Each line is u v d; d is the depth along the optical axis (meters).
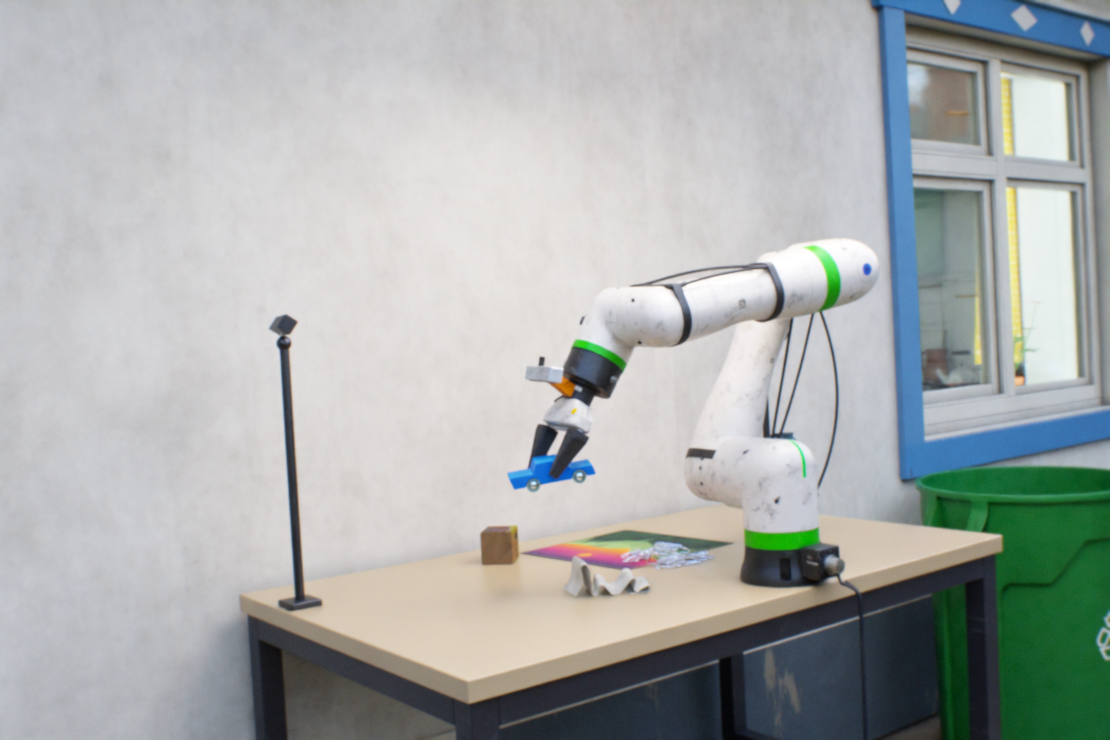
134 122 2.151
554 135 2.751
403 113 2.502
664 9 2.971
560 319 2.758
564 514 2.760
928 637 3.632
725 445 2.174
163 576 2.178
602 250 2.838
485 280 2.628
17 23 2.025
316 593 2.198
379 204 2.465
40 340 2.047
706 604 1.950
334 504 2.396
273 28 2.321
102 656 2.107
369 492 2.445
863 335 3.450
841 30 3.403
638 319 1.945
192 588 2.212
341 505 2.405
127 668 2.135
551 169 2.745
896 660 3.531
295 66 2.349
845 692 3.382
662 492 2.952
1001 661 3.070
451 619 1.942
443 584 2.221
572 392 2.036
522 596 2.085
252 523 2.287
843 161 3.401
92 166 2.104
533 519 2.705
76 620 2.080
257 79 2.300
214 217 2.244
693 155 3.029
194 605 2.214
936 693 3.657
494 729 1.630
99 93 2.112
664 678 2.944
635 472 2.897
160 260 2.180
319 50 2.382
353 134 2.429
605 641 1.754
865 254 2.140
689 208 3.018
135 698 2.143
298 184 2.352
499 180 2.654
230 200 2.264
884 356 3.511
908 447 3.541
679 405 2.991
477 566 2.377
